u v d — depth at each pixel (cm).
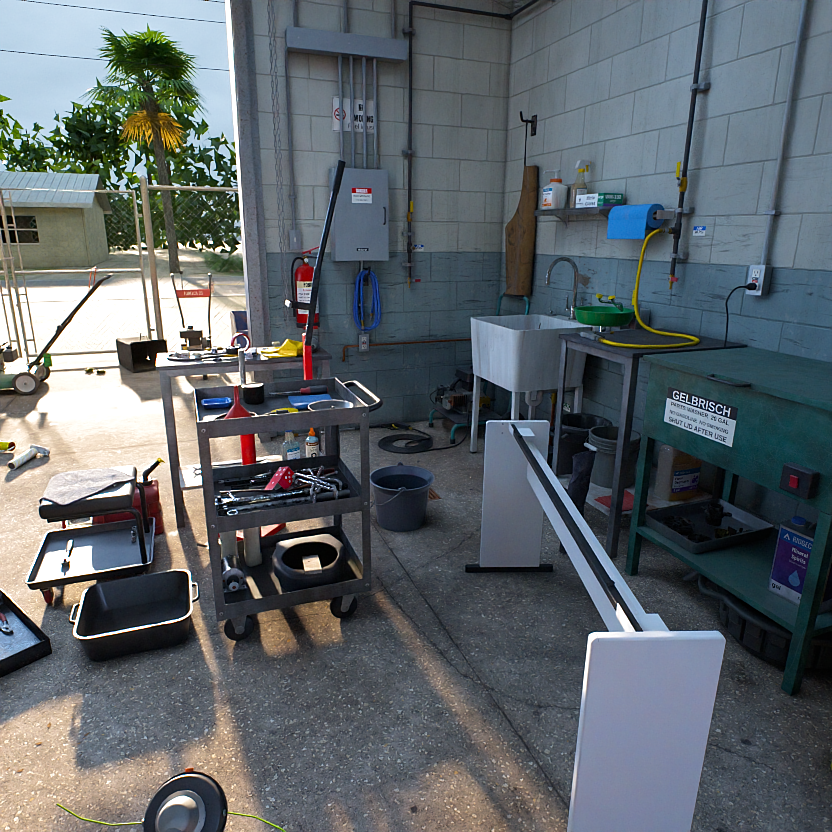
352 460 370.2
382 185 382.4
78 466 357.2
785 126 225.0
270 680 186.7
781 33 225.5
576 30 335.5
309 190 378.5
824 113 213.7
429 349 437.1
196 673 189.4
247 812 143.7
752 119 240.3
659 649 106.6
